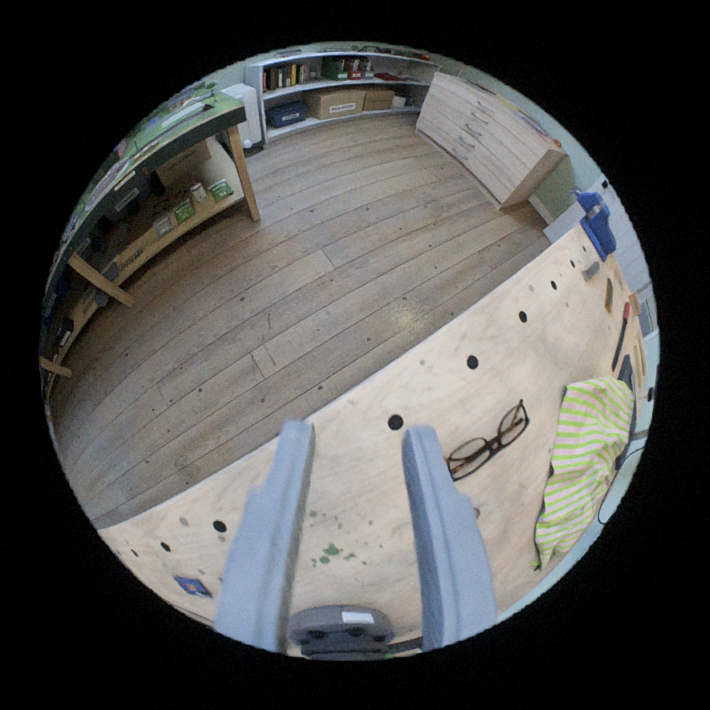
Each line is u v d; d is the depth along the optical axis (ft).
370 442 0.876
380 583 0.761
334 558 0.774
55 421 2.705
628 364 1.048
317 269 4.149
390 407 0.906
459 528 0.172
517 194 4.488
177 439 3.398
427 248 4.460
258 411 3.643
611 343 1.135
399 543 0.808
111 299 3.643
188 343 3.703
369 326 4.055
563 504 0.848
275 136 4.557
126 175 1.505
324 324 3.988
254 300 3.946
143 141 1.587
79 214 1.284
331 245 4.262
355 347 3.971
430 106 4.035
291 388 3.759
